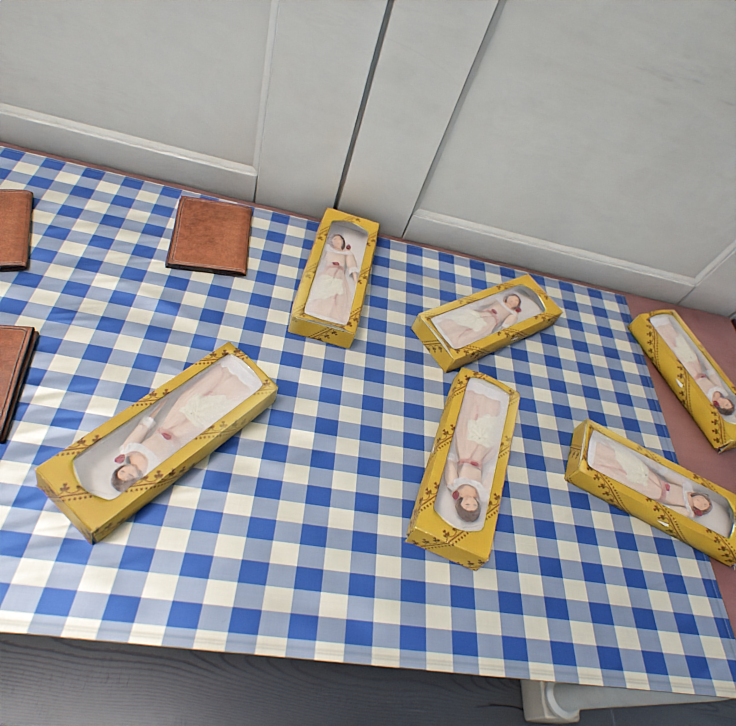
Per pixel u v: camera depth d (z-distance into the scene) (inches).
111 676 37.52
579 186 24.68
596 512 20.47
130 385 18.51
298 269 23.80
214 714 37.79
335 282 22.73
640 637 18.03
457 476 19.13
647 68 20.50
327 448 19.08
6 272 19.83
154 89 21.96
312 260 22.99
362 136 22.89
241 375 19.00
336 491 18.23
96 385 18.19
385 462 19.35
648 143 22.89
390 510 18.34
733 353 28.58
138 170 24.68
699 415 24.42
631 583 19.11
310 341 21.65
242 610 15.39
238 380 18.92
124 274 21.17
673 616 18.79
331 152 23.54
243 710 38.36
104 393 18.10
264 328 21.43
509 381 23.21
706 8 18.84
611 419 23.47
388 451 19.65
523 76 20.93
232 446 18.19
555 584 18.34
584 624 17.79
